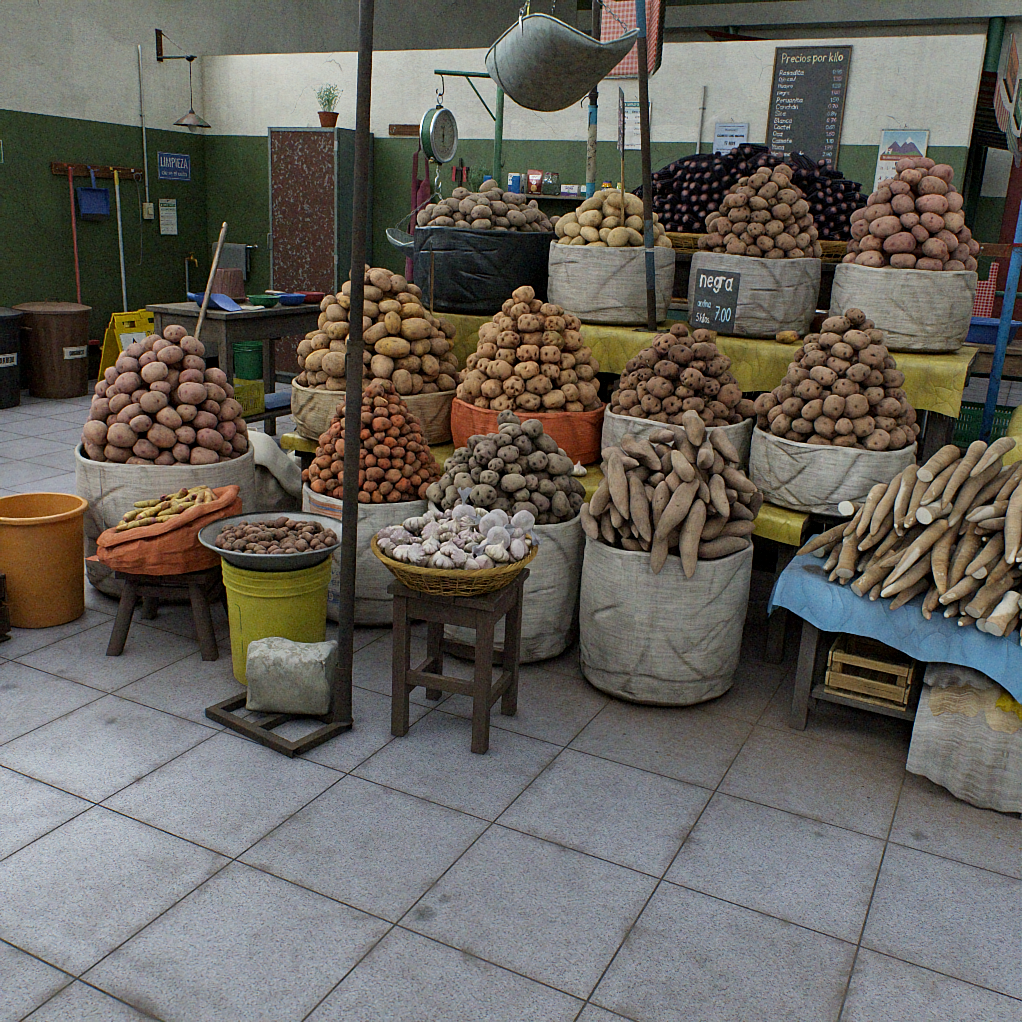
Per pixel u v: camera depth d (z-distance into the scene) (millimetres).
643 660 2823
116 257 7595
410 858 2167
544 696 2931
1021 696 2364
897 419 3100
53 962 1824
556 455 3058
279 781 2431
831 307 3671
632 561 2755
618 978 1854
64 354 6748
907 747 2744
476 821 2311
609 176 6738
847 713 2921
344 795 2387
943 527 2499
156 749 2545
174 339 3438
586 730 2748
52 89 6887
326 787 2416
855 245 3569
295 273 7529
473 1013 1756
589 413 3481
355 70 7412
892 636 2533
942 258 3427
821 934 1997
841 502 2761
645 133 3503
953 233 3436
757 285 3614
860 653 3000
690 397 3264
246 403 5489
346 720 2660
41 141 6879
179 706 2767
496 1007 1772
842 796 2490
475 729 2584
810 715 2897
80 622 3277
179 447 3319
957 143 5784
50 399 6783
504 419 3129
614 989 1827
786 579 2692
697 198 4244
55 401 6726
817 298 3767
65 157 7064
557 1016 1759
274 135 7338
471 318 4041
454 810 2349
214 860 2128
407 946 1908
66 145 7056
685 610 2762
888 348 3496
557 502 3009
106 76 7251
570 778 2508
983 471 2604
